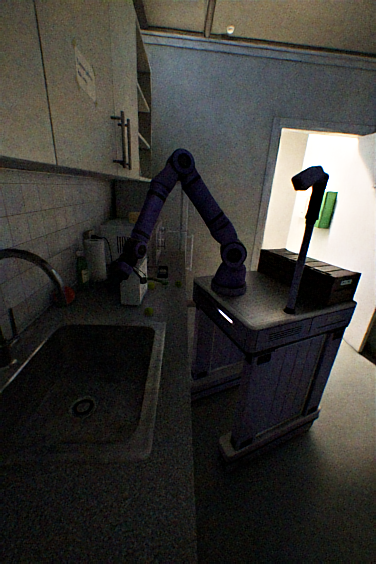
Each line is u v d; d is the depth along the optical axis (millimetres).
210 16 2451
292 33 3212
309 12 2823
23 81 348
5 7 308
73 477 445
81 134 551
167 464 477
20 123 345
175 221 1990
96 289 1222
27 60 355
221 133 2333
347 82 2237
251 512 1127
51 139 427
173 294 1228
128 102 991
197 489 1199
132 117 1077
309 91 2246
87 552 357
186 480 453
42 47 390
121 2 831
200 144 2358
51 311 992
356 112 2333
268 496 1191
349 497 1211
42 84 394
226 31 3267
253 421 1159
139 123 1683
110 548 362
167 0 2795
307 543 1040
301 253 938
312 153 3558
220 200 2569
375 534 1083
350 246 2500
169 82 2158
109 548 362
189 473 464
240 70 2155
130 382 881
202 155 2396
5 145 318
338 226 2695
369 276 2242
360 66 2185
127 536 376
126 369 941
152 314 1024
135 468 466
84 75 553
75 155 525
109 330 933
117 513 401
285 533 1066
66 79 472
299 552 1012
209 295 1199
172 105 2224
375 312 2186
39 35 383
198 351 1532
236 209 2614
